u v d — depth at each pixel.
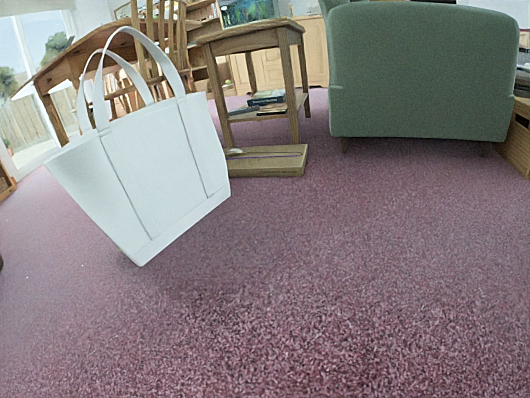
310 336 0.394
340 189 0.767
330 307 0.436
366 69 0.721
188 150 0.648
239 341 0.405
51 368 0.346
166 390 0.330
